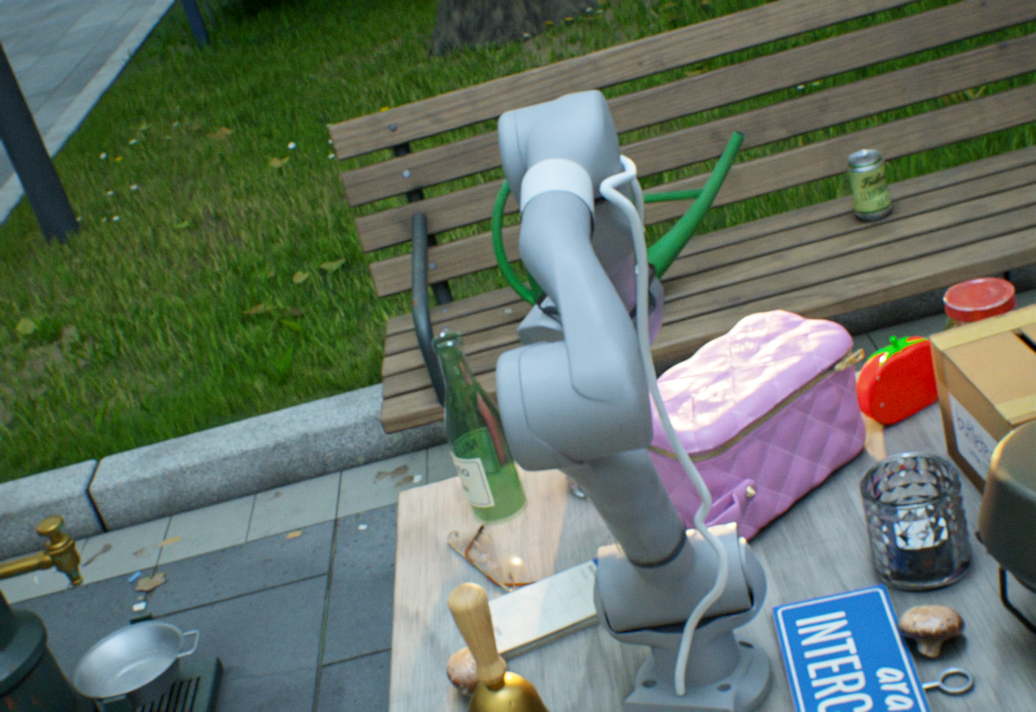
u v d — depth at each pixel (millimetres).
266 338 3650
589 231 821
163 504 3232
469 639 1046
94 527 3249
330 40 6774
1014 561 983
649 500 880
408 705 1201
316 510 3093
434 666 1238
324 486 3179
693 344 2353
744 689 1084
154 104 6543
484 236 2688
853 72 4324
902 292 2335
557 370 750
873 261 2417
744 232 2665
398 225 2687
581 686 1164
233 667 2662
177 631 2539
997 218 2437
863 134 2644
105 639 2573
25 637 2460
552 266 773
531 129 911
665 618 1060
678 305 2464
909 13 4690
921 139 2644
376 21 6835
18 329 4243
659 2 5621
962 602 1133
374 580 2796
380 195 2678
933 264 2349
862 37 2615
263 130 5545
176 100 6487
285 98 5953
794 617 1158
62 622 2964
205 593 2917
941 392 1278
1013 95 2628
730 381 1281
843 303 2337
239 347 3654
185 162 5423
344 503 3089
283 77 6350
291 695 2540
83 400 3658
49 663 2505
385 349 2625
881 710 1041
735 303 2421
